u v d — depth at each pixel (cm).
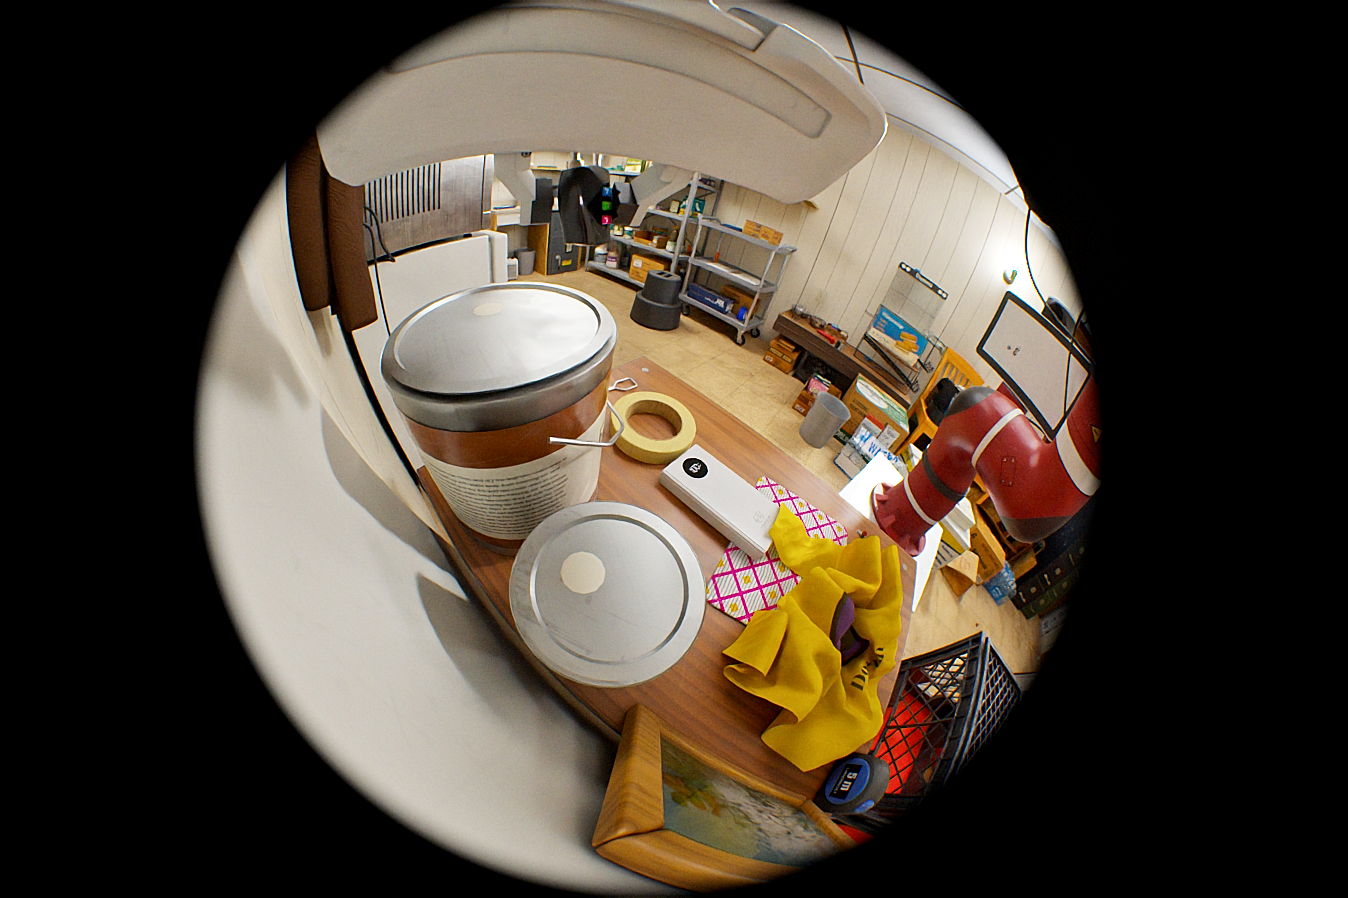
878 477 60.1
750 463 39.9
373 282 43.9
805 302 211.3
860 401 149.0
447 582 19.7
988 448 23.6
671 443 36.2
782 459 41.9
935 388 145.2
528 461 16.3
